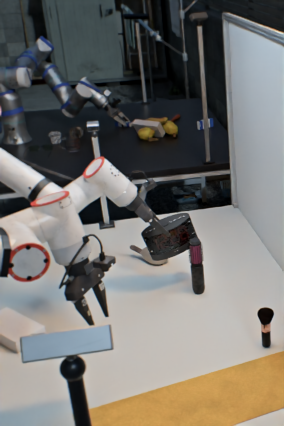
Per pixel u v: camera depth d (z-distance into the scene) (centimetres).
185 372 165.0
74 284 133.8
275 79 192.8
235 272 215.1
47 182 173.3
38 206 128.2
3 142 361.8
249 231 245.8
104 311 143.8
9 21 915.6
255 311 192.0
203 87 308.7
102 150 347.1
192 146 351.7
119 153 341.6
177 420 147.9
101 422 147.6
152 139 360.1
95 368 167.1
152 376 163.6
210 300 198.4
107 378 163.1
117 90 896.1
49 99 847.2
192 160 328.7
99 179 177.5
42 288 206.8
